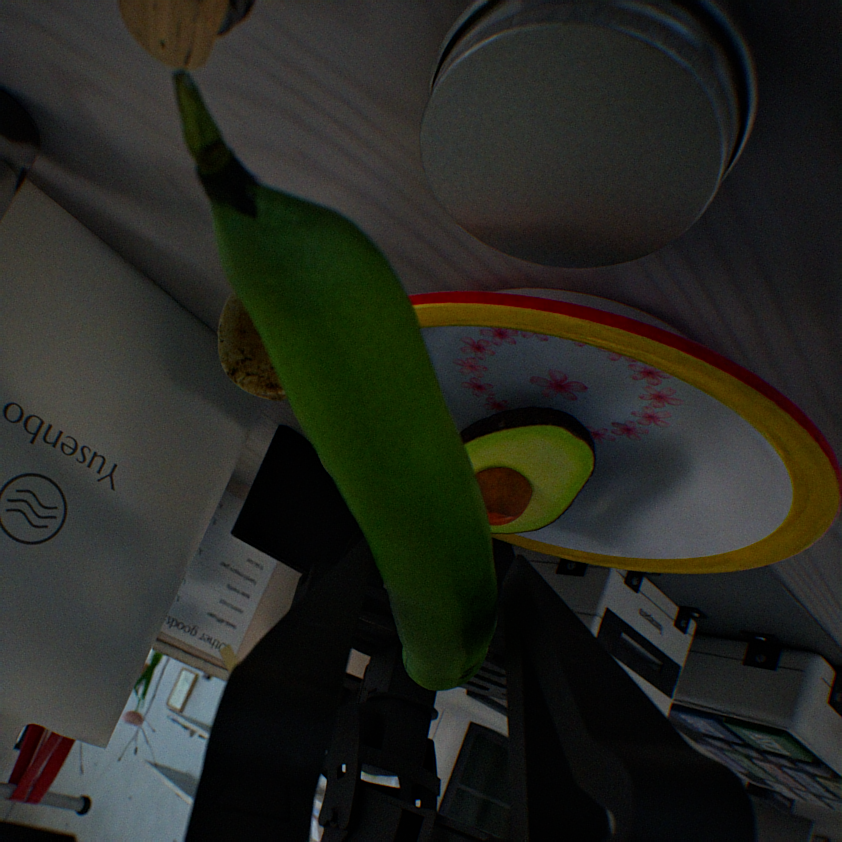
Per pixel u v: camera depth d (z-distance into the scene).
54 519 0.381
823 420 0.278
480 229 0.218
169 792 5.554
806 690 0.488
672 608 0.519
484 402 0.360
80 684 0.400
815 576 0.401
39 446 0.372
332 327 0.105
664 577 0.486
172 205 0.325
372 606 0.421
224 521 0.717
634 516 0.355
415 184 0.252
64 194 0.354
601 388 0.308
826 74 0.167
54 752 1.122
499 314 0.221
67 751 1.120
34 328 0.365
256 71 0.235
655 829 0.110
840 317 0.230
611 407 0.318
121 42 0.247
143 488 0.410
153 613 0.422
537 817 0.148
